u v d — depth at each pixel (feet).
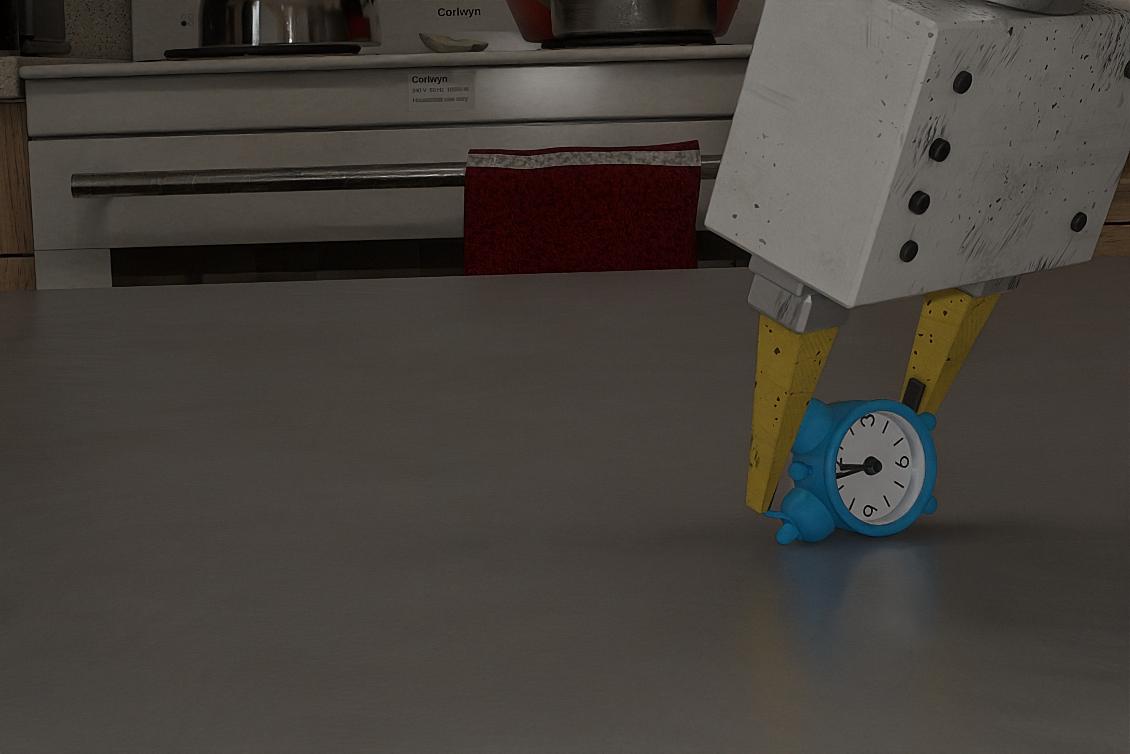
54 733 1.605
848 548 2.150
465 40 7.835
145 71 6.492
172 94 6.551
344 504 2.446
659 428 2.907
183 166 6.542
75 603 2.010
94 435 2.980
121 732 1.603
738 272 5.108
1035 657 1.736
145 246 6.574
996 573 2.026
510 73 6.557
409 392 3.305
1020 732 1.543
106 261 6.577
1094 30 1.983
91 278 6.584
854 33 1.863
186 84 6.548
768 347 2.040
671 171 6.319
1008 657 1.739
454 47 7.238
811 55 1.899
